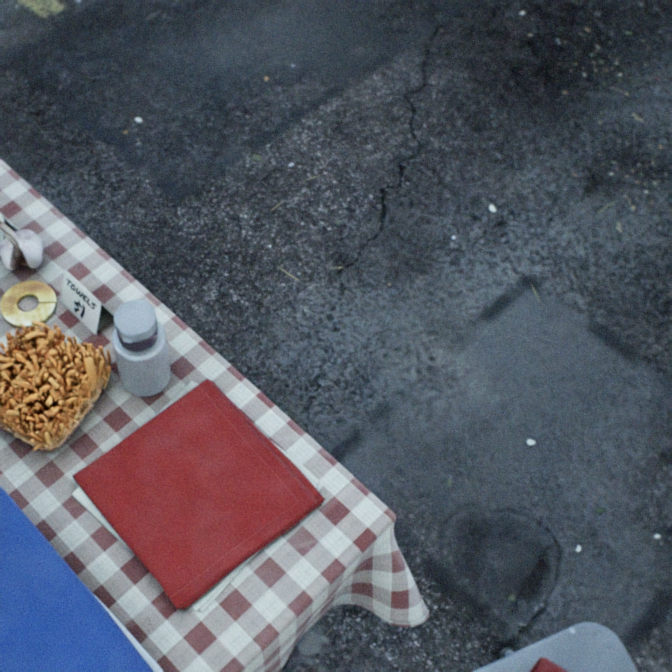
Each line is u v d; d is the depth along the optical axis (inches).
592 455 64.80
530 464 64.46
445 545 61.43
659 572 60.38
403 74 85.27
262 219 75.85
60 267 36.70
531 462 64.54
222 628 29.34
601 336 70.00
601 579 60.17
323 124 81.66
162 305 35.71
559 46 87.83
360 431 65.79
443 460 64.62
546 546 61.35
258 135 80.92
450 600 59.52
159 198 77.07
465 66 85.99
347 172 78.61
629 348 69.46
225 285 72.36
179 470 31.81
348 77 84.98
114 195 77.28
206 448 32.23
